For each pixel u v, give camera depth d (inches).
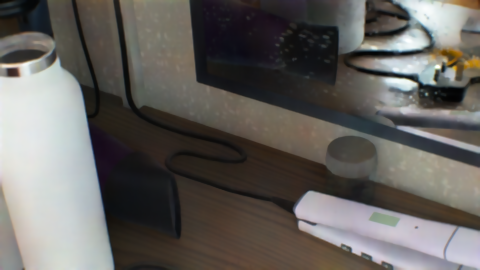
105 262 26.30
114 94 37.95
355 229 26.78
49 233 24.30
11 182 23.42
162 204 27.86
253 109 33.39
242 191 30.45
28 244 24.81
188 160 32.98
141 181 27.68
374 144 30.77
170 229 28.59
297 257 28.01
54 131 22.45
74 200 24.02
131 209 28.21
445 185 29.90
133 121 35.55
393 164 30.76
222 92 33.88
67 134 22.82
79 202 24.20
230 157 32.62
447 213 29.58
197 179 31.59
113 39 34.96
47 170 23.00
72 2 33.25
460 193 29.71
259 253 28.25
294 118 32.37
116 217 28.86
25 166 22.84
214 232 29.27
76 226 24.52
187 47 33.65
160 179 27.43
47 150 22.65
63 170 23.26
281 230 29.20
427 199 30.29
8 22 36.33
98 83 38.19
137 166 28.04
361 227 26.60
